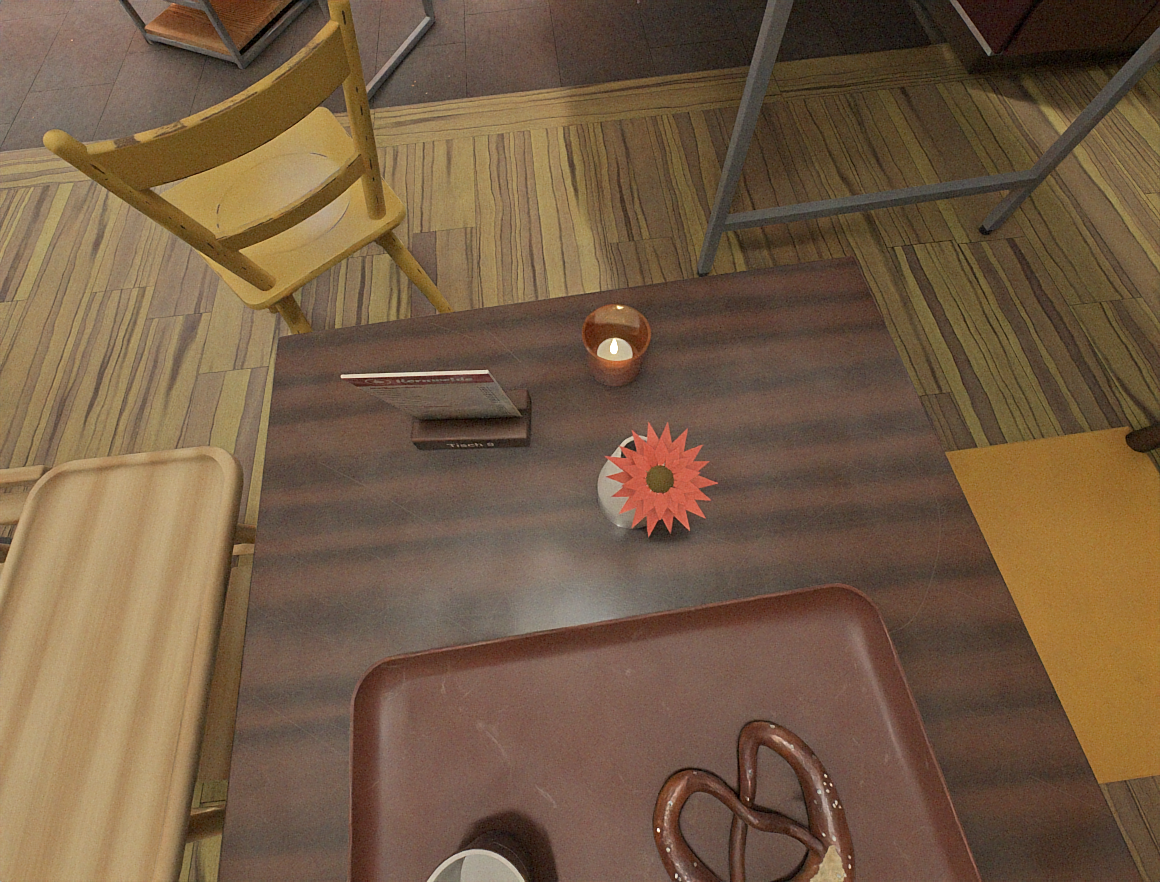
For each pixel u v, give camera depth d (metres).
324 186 0.947
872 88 1.863
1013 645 0.482
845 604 0.495
